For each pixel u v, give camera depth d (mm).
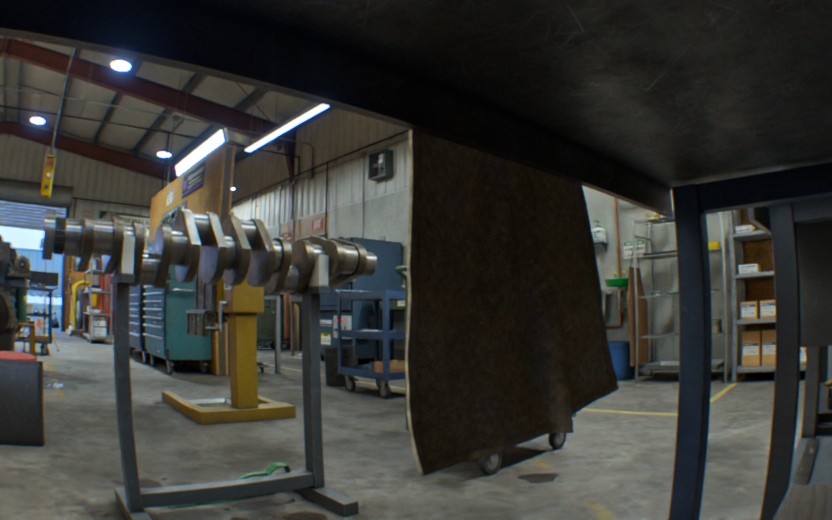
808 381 1319
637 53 424
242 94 9165
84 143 11141
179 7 326
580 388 666
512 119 587
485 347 530
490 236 575
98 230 1209
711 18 348
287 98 9249
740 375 4049
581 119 597
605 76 477
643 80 479
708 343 808
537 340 579
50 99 8999
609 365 697
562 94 527
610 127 620
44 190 2090
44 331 5865
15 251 3264
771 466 772
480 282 551
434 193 509
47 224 1151
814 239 986
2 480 1256
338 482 1910
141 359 6120
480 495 1758
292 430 2819
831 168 643
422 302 481
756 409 2620
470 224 557
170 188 6968
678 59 426
